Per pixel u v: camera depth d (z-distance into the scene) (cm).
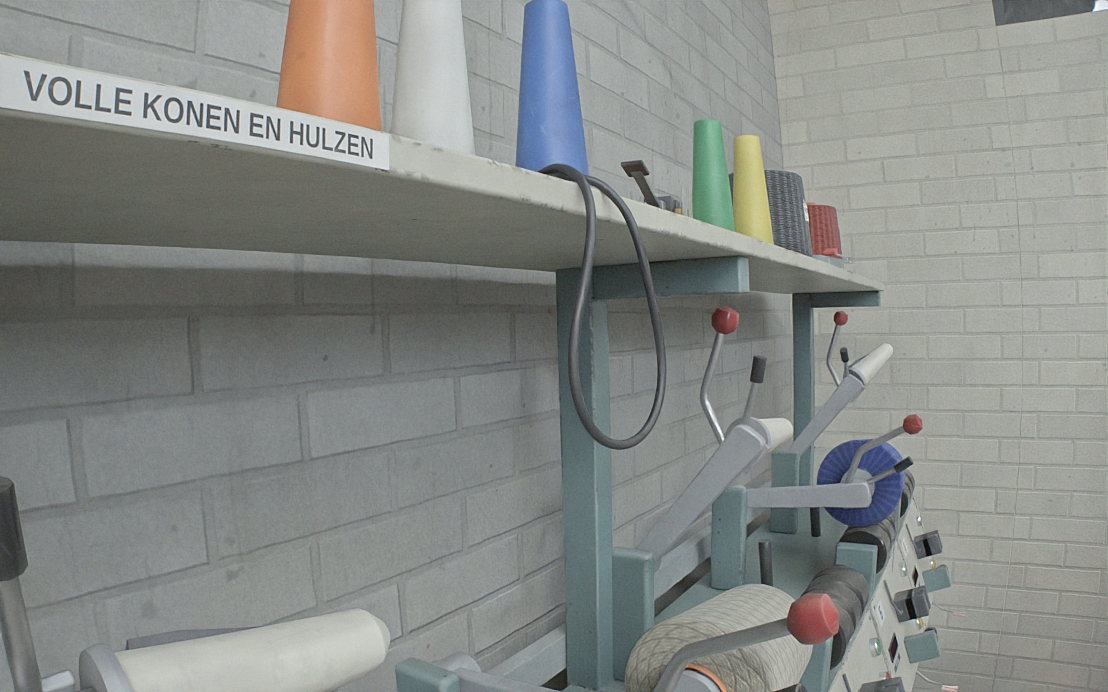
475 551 83.5
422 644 75.4
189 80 52.0
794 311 172.1
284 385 61.2
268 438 59.7
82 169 22.7
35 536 41.9
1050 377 160.3
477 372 84.1
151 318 50.3
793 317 172.4
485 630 84.9
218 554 54.9
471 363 83.1
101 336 46.8
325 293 65.2
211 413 54.9
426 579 76.3
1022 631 164.7
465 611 81.7
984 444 171.8
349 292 67.6
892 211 183.7
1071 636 156.6
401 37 41.9
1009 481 167.6
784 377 198.5
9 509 16.9
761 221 89.0
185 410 52.9
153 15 48.6
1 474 40.1
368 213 38.2
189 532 52.7
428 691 52.1
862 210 188.9
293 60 31.8
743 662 46.4
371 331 70.1
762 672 45.6
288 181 28.7
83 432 45.5
